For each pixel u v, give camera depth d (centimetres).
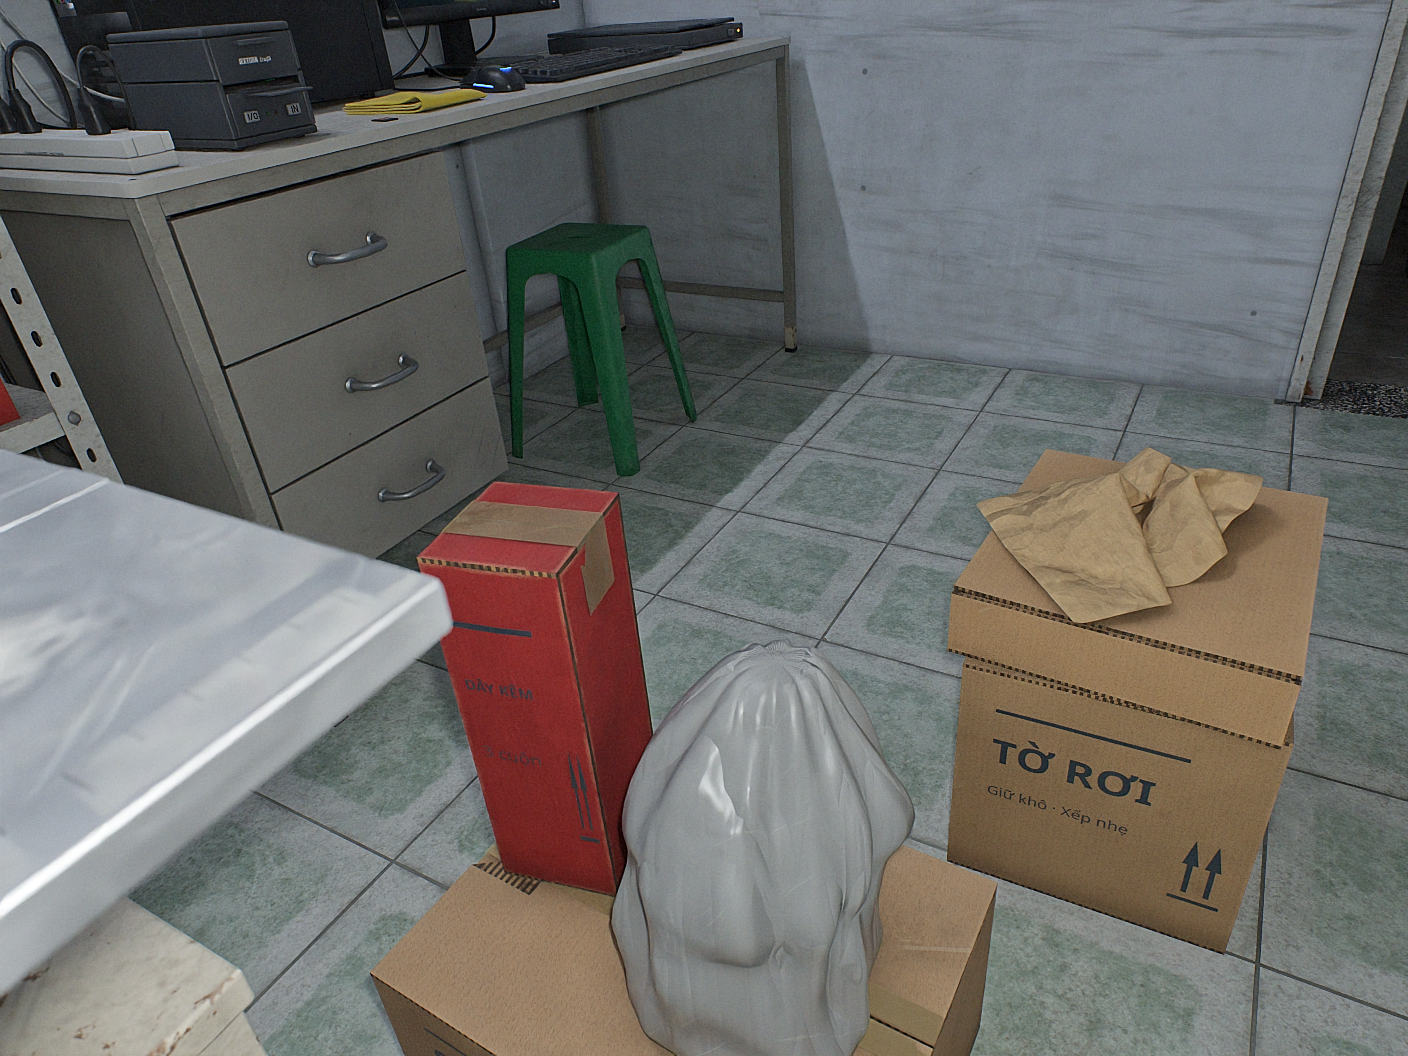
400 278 127.8
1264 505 98.0
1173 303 203.0
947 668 134.5
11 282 104.1
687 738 61.6
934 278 226.3
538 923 78.8
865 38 207.9
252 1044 39.6
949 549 161.1
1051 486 101.1
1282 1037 86.9
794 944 59.9
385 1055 91.7
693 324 267.7
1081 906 99.8
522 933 78.1
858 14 206.2
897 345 239.6
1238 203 188.3
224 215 104.5
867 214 226.9
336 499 125.6
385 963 76.7
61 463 141.9
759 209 240.3
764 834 58.6
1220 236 192.6
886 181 220.8
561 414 224.4
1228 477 92.7
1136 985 92.1
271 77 110.5
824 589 153.7
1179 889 92.6
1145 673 82.2
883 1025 69.0
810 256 239.6
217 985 37.2
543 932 78.0
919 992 71.1
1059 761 91.7
